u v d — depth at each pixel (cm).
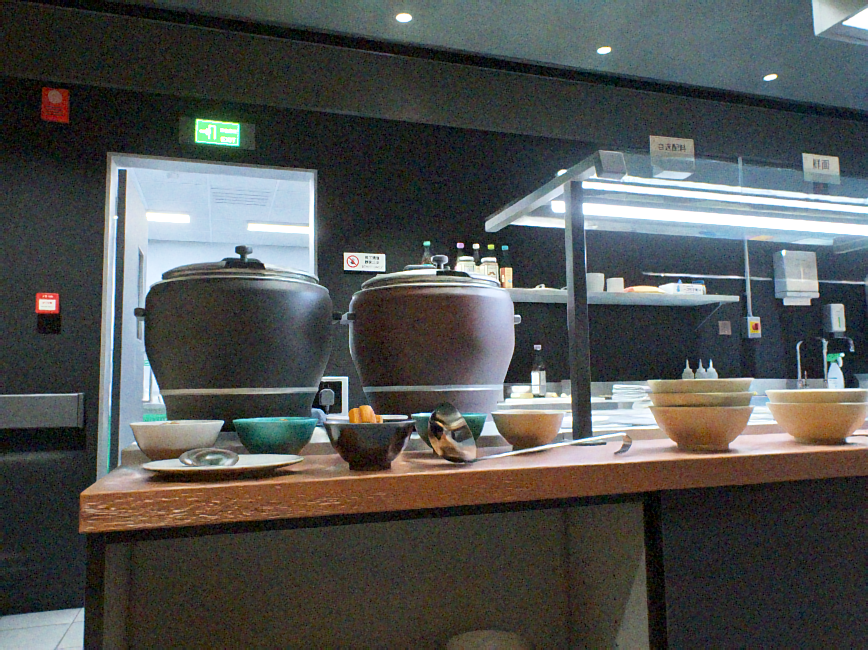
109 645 71.5
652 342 398.7
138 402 388.0
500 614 102.7
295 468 81.1
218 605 90.4
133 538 68.9
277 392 105.2
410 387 113.2
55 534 292.9
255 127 337.8
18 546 288.2
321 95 345.5
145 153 320.2
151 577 88.3
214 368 101.1
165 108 325.1
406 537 99.4
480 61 381.4
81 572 294.6
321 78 346.4
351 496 72.1
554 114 388.0
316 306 109.8
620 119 402.0
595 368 384.9
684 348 405.4
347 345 341.4
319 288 112.4
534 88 385.6
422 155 364.6
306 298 107.7
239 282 101.9
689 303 394.4
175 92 324.1
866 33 254.1
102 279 308.9
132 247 354.9
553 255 383.7
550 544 106.4
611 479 82.1
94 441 301.2
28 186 303.1
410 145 363.0
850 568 94.9
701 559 87.3
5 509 288.0
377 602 97.1
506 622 102.9
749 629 88.6
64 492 295.6
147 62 320.3
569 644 105.8
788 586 91.2
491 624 102.1
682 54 383.1
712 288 416.4
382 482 73.3
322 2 325.9
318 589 94.7
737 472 88.1
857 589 94.9
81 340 303.6
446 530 101.4
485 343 114.0
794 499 93.0
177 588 89.1
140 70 318.9
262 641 91.7
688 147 119.8
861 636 94.3
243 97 332.9
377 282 119.0
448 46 369.8
